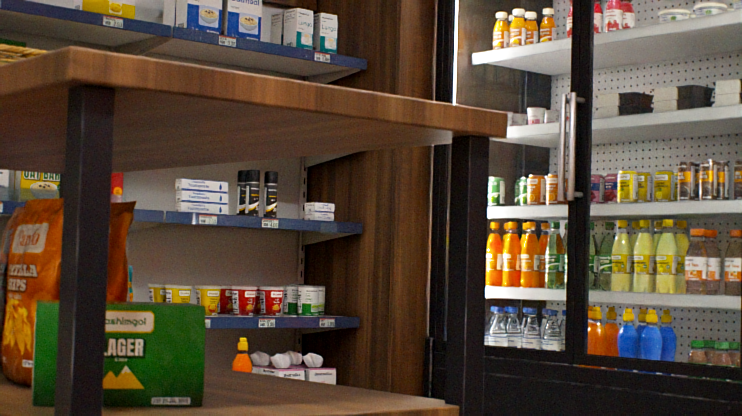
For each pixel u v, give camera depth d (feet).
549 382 12.960
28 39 13.250
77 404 3.991
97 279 4.047
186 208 13.221
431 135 5.225
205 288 13.421
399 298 14.303
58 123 5.189
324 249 15.280
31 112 4.835
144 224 13.156
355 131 5.160
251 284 15.035
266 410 4.751
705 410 11.469
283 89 4.501
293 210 15.469
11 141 6.028
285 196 15.395
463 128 5.086
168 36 13.031
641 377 12.061
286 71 15.272
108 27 12.770
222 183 13.520
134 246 14.016
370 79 14.782
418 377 14.465
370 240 14.607
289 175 15.442
